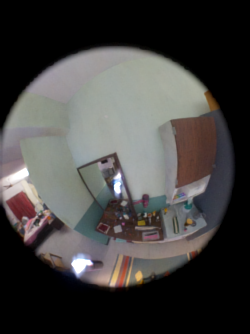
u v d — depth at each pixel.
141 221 0.643
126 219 0.773
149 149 0.461
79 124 0.552
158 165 0.481
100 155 0.619
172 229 0.288
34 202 1.584
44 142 0.388
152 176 0.535
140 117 0.383
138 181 0.599
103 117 0.463
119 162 0.556
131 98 0.327
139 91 0.275
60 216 0.380
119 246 0.636
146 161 0.505
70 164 0.725
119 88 0.300
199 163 0.187
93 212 0.840
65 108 0.482
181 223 0.276
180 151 0.229
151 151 0.461
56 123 0.403
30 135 0.205
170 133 0.251
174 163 0.300
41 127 0.257
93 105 0.429
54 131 0.443
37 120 0.194
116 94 0.337
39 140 0.327
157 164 0.481
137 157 0.518
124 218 0.803
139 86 0.247
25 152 0.189
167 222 0.395
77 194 0.708
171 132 0.237
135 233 0.462
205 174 0.173
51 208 0.334
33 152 0.272
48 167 0.429
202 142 0.138
